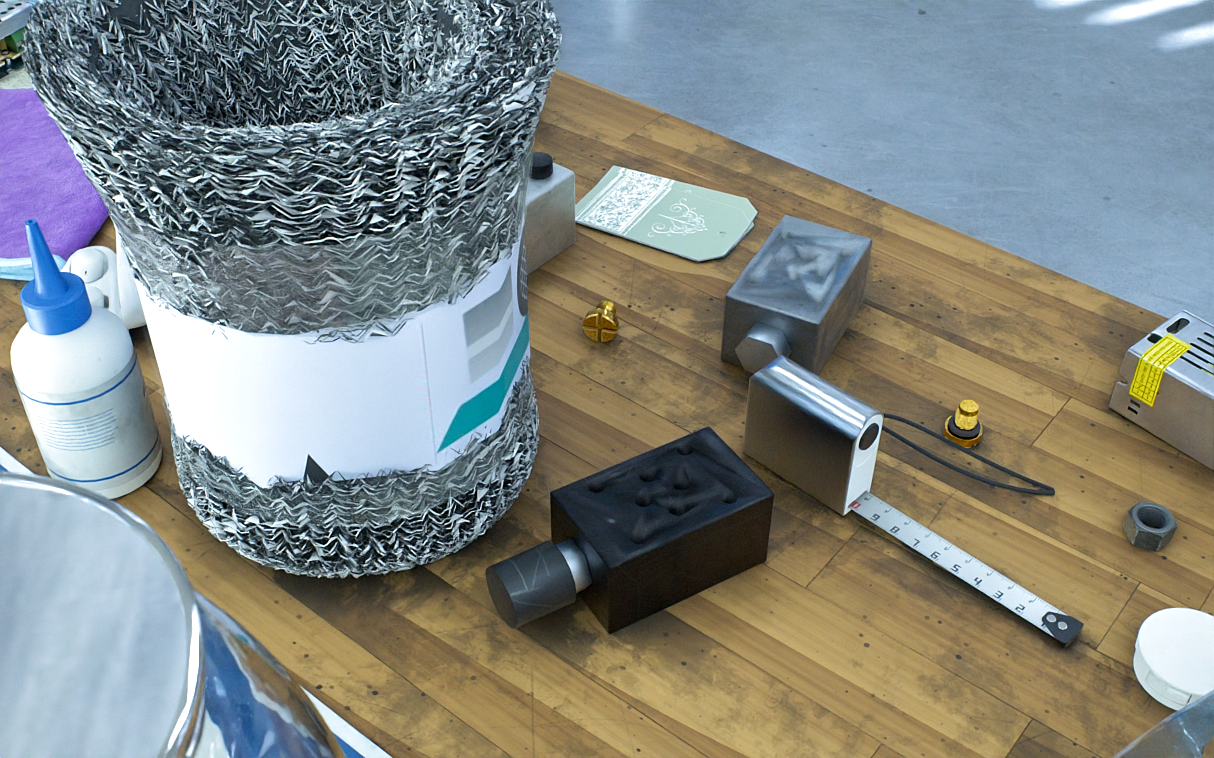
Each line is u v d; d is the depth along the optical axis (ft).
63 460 1.838
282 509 1.715
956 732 1.614
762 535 1.776
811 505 1.900
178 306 1.525
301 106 1.721
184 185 1.315
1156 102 8.459
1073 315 2.232
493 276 1.588
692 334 2.188
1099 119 8.287
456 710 1.636
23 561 0.664
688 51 8.913
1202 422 1.928
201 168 1.302
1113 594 1.777
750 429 1.933
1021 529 1.866
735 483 1.749
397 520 1.740
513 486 1.822
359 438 1.611
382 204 1.359
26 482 0.703
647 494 1.733
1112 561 1.821
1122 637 1.722
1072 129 8.190
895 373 2.117
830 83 8.596
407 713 1.632
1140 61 8.877
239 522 1.713
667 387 2.089
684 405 2.058
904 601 1.768
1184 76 8.728
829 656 1.700
